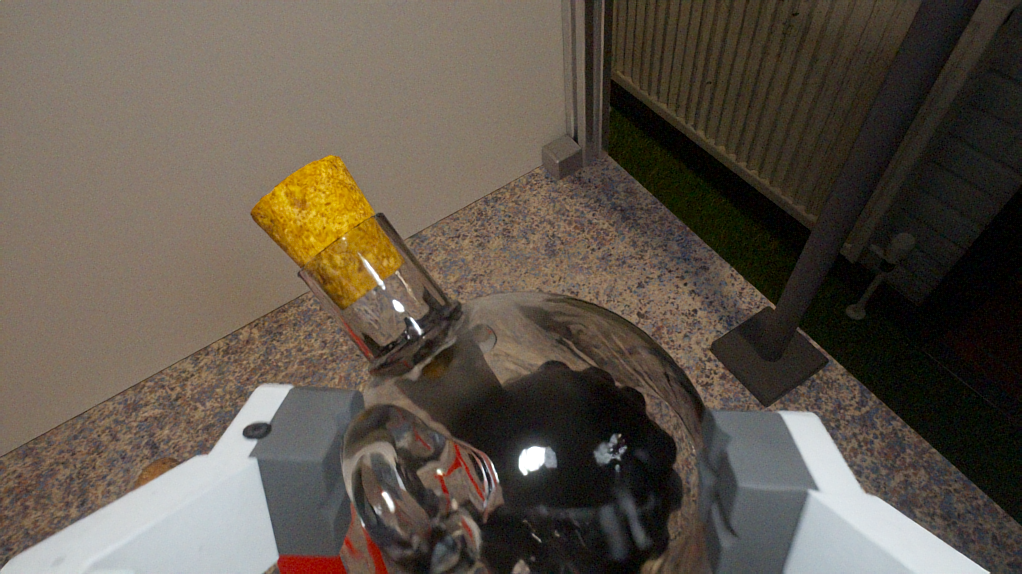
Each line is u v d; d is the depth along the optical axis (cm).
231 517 7.6
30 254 40.1
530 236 56.9
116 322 47.2
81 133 36.8
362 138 47.8
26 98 34.1
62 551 6.3
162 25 35.2
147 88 37.0
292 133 44.2
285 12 38.3
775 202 136.9
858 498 7.3
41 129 35.6
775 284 145.3
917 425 124.0
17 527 46.8
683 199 163.1
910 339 135.3
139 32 34.8
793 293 39.2
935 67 25.0
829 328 138.8
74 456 49.5
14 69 33.0
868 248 124.9
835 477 7.6
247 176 44.7
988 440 122.1
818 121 117.0
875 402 45.0
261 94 41.0
